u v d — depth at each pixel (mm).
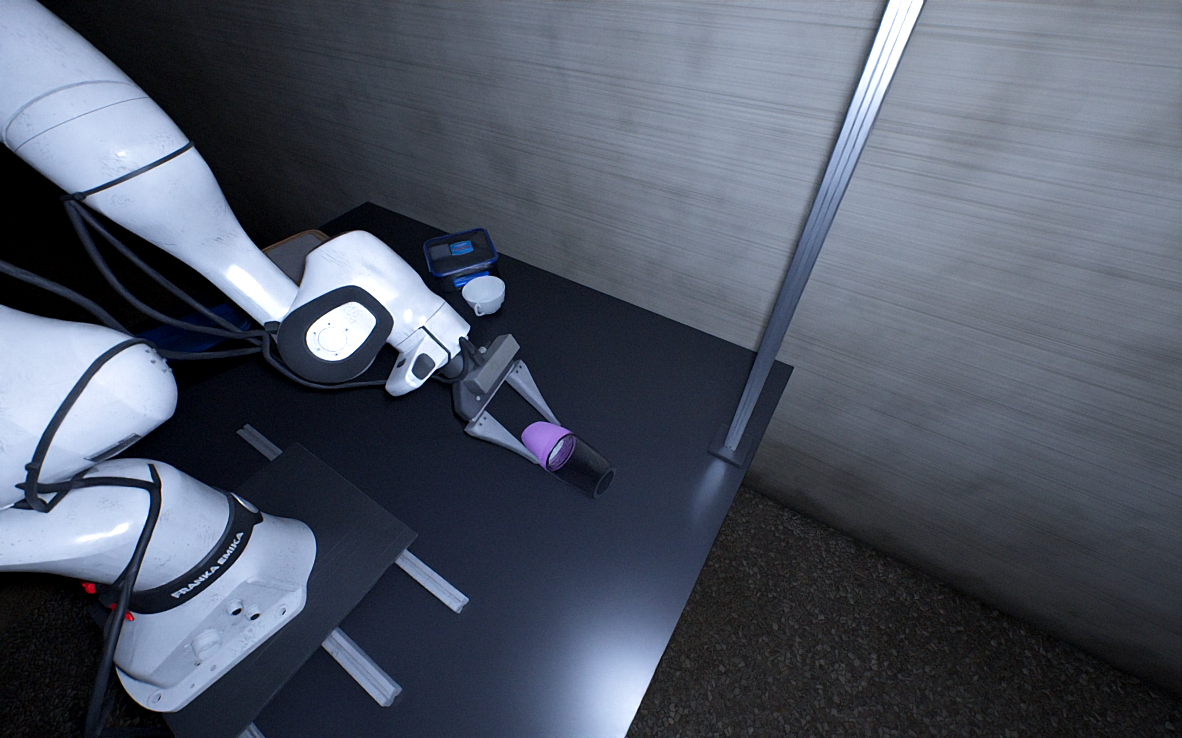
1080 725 1023
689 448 697
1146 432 676
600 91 758
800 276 414
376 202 1415
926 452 933
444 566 588
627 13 652
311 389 794
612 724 476
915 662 1110
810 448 1125
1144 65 440
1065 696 1059
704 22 609
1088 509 823
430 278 1002
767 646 1139
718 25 603
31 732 1058
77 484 333
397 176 1253
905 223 651
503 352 553
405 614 551
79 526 358
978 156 555
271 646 509
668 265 950
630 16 653
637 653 518
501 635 534
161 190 382
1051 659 1107
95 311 350
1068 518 860
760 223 772
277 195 1791
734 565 1272
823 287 793
